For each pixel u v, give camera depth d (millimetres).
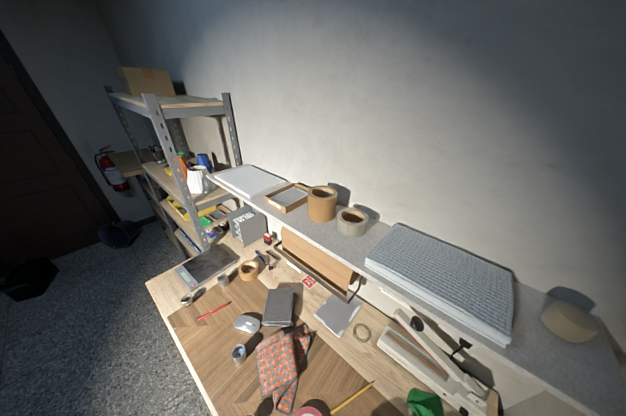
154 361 1414
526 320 410
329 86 620
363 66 532
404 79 483
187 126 1512
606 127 324
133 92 1069
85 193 2160
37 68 1666
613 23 285
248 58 801
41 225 2001
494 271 482
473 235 520
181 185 960
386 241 559
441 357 604
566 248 413
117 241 2392
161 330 1592
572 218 390
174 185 1216
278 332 756
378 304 884
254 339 769
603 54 300
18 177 1792
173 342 1522
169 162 893
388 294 815
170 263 2173
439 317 411
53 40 1675
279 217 698
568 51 319
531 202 421
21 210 1871
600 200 358
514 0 334
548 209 408
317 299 922
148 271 2073
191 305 876
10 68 1575
